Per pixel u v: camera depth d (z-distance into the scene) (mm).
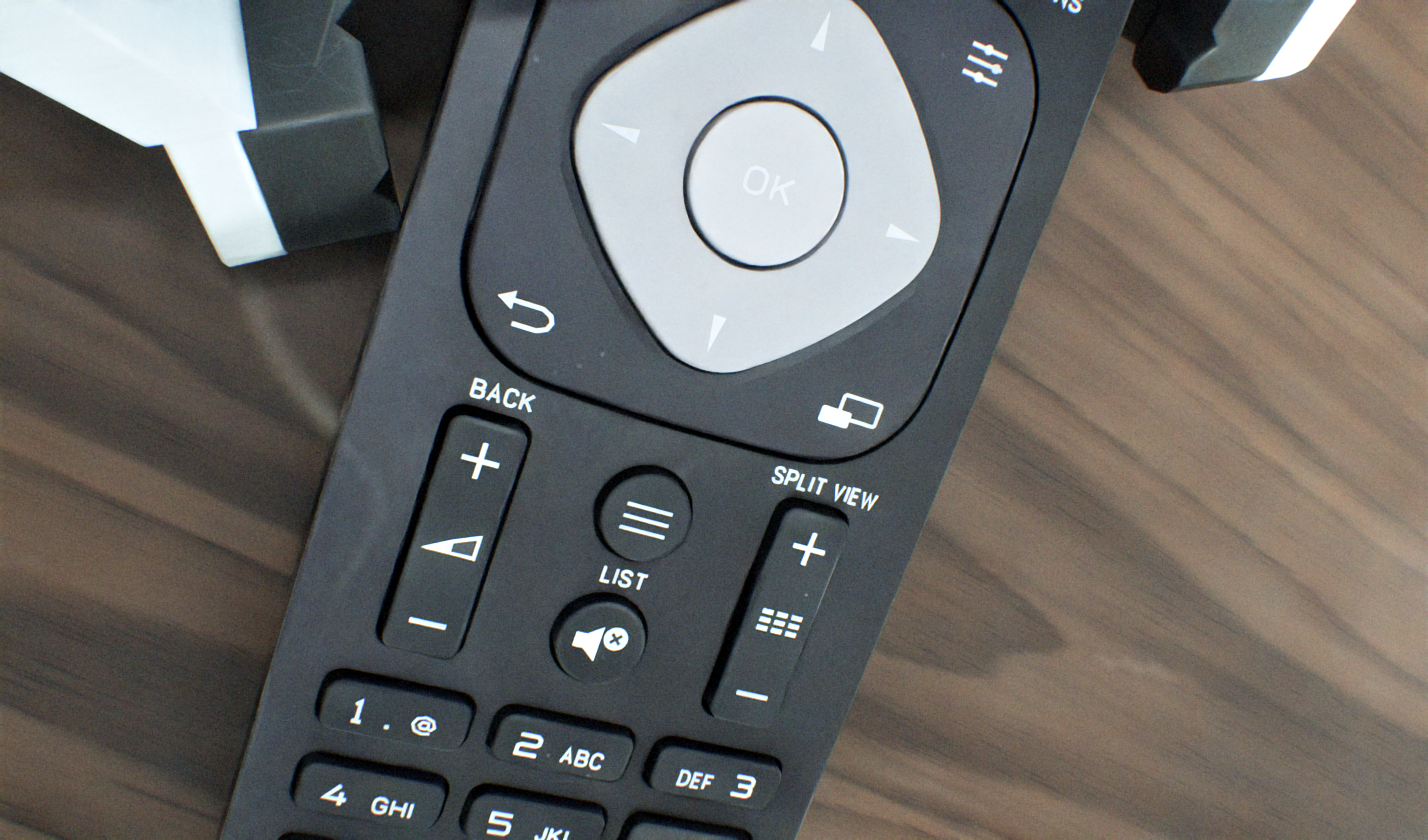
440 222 89
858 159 94
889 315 99
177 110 76
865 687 136
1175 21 106
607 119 88
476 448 93
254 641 117
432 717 98
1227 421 138
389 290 89
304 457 113
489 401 93
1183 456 138
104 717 115
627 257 91
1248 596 146
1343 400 141
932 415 103
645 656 103
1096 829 150
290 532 115
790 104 95
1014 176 100
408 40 105
